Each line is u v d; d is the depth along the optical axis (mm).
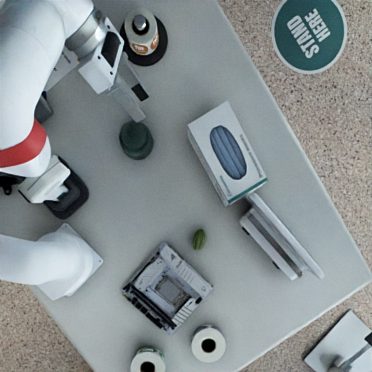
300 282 962
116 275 934
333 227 936
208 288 912
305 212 925
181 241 925
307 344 1775
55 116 848
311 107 1549
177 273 938
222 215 916
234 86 854
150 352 931
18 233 900
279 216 924
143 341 975
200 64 840
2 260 640
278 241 820
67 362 1733
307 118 1557
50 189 752
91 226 905
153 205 902
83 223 903
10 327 1684
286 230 755
